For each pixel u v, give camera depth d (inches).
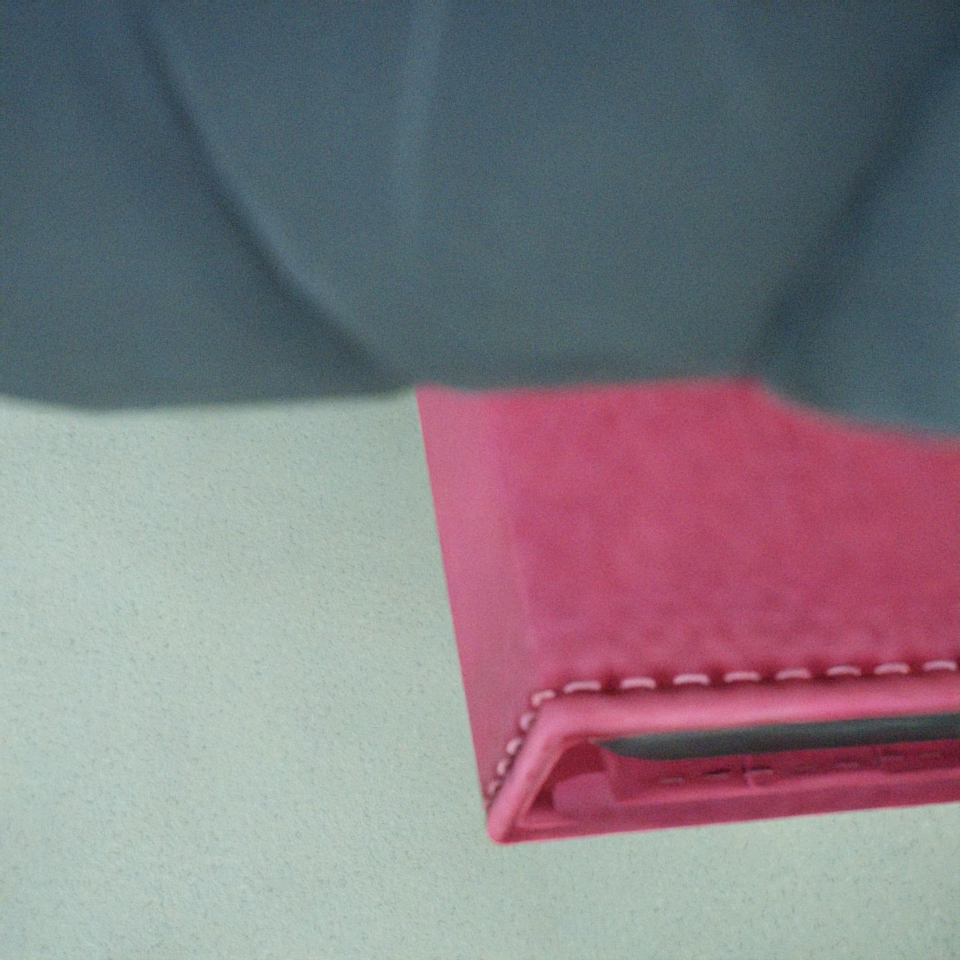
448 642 12.15
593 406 2.88
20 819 8.81
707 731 2.79
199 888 9.26
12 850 8.65
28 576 9.97
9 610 9.70
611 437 2.83
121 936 8.74
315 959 9.46
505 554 2.65
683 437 2.87
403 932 10.02
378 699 11.25
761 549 2.71
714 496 2.78
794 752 3.04
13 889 8.51
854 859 8.41
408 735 11.21
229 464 11.88
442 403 3.27
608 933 10.32
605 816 2.90
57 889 8.67
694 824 2.98
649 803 2.93
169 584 10.69
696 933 9.48
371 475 12.91
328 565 11.85
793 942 8.69
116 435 11.31
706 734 2.81
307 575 11.63
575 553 2.61
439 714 11.56
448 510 3.21
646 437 2.85
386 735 11.07
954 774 3.12
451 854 10.72
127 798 9.35
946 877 7.79
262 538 11.58
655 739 2.80
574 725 2.37
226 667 10.53
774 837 9.04
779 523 2.77
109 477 10.99
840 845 8.53
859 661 2.59
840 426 2.99
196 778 9.77
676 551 2.66
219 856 9.50
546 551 2.60
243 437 12.19
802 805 3.02
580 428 2.83
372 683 11.32
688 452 2.84
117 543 10.63
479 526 2.88
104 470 11.00
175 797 9.58
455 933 10.29
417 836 10.63
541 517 2.65
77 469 10.84
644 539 2.67
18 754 9.07
